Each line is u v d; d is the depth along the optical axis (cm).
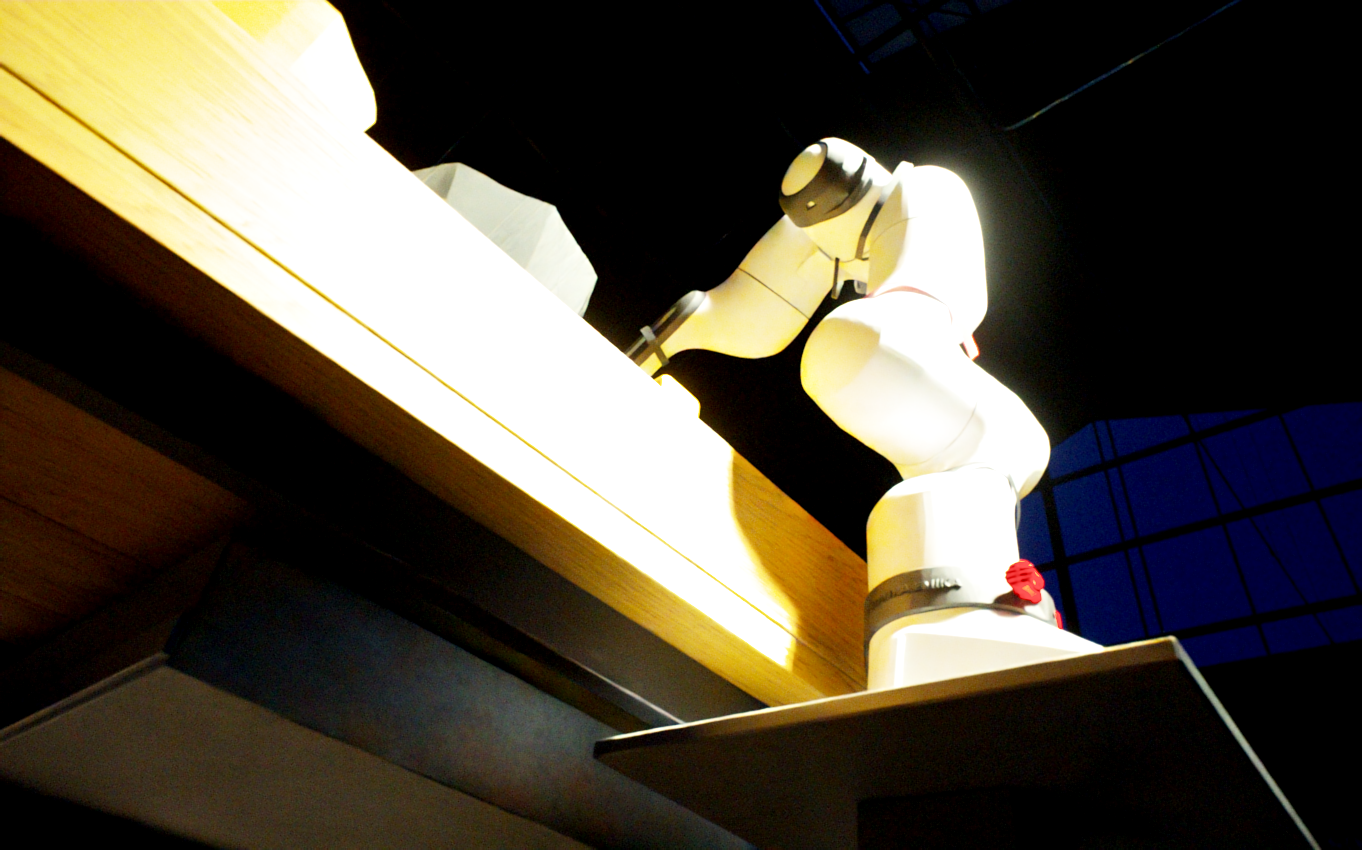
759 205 773.9
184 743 55.2
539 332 56.7
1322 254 711.8
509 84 704.1
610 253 802.0
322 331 44.2
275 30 58.0
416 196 52.7
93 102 39.4
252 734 52.4
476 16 671.9
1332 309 754.4
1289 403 833.3
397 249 50.0
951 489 66.2
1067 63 632.0
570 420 55.8
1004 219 783.9
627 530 56.1
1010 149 303.0
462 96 704.5
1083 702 42.0
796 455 971.3
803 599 68.8
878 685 58.6
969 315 82.2
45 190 37.8
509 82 703.2
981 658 55.3
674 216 789.7
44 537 62.1
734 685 66.3
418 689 56.4
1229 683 740.6
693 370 889.2
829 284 108.3
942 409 72.4
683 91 726.4
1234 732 43.2
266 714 49.4
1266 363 836.0
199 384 43.4
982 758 48.5
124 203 38.8
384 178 51.2
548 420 54.2
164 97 42.2
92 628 61.0
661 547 58.1
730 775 55.2
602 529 54.4
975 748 47.6
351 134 50.6
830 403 73.1
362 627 55.0
